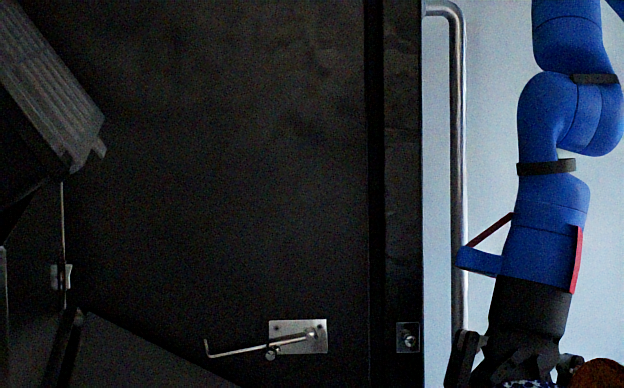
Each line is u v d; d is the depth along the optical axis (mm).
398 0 1829
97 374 1541
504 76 2593
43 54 1806
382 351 1871
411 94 1841
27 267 1265
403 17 1832
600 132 1739
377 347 1874
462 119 1866
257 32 1821
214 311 1848
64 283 1652
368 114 1849
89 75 1812
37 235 1368
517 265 1724
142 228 1833
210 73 1822
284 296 1852
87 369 1540
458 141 1867
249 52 1823
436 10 1851
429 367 2629
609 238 2631
